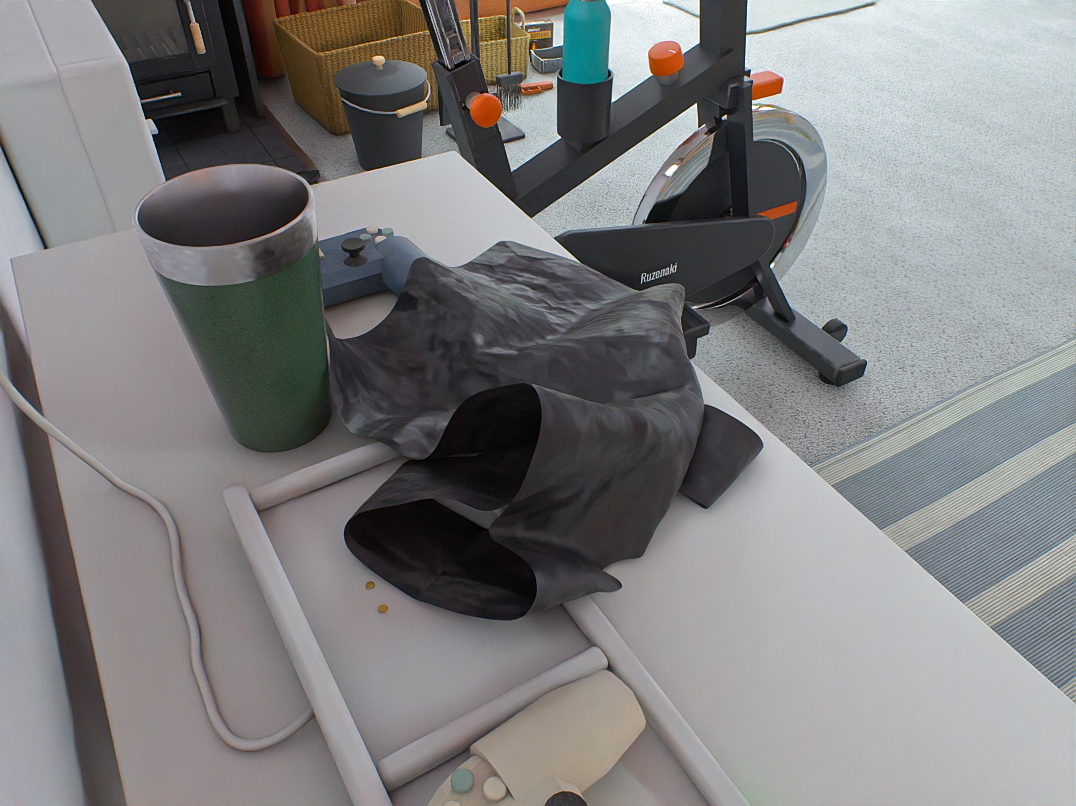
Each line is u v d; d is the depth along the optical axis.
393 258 0.626
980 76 3.001
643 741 0.367
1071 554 1.426
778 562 0.458
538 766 0.328
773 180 1.624
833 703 0.398
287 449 0.519
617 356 0.534
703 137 1.466
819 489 0.498
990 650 0.419
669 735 0.360
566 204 2.314
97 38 1.311
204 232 0.485
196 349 0.467
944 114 2.760
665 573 0.453
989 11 3.527
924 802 0.364
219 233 0.490
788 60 3.110
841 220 2.255
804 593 0.444
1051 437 1.634
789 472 0.508
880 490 1.531
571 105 1.280
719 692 0.402
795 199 1.690
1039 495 1.523
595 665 0.382
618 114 1.359
